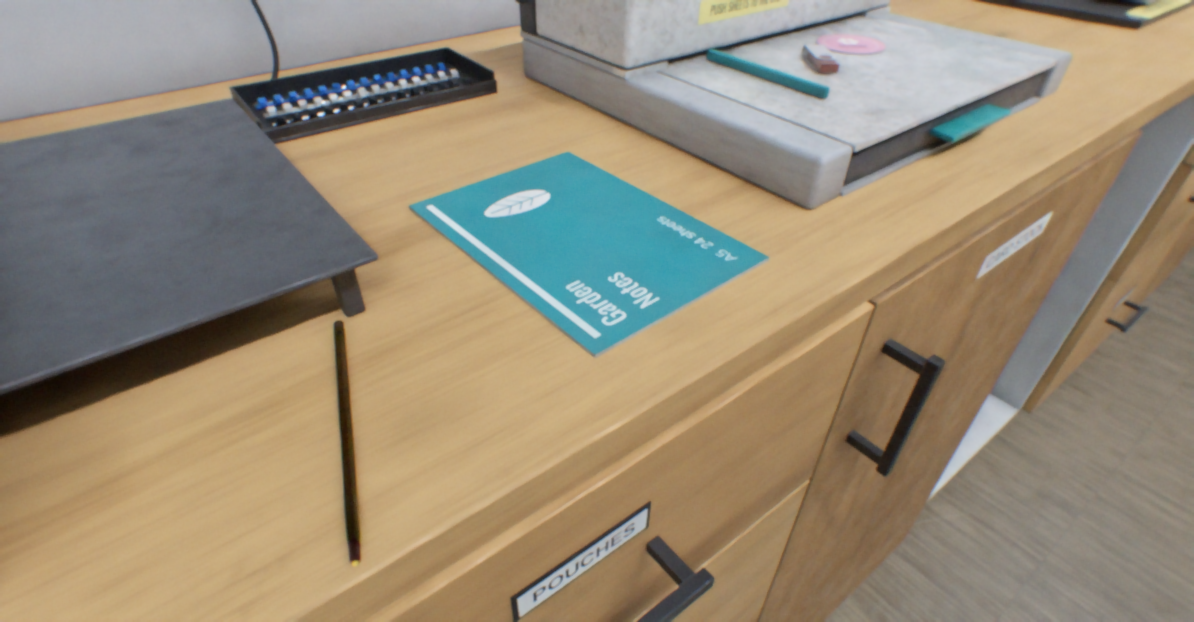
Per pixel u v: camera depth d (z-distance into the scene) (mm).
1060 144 555
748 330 353
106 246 339
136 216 365
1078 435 1463
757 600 649
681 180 496
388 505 263
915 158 522
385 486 271
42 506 262
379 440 291
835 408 480
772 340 357
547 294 374
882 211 459
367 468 278
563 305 366
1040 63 600
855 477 640
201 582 237
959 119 536
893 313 452
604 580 372
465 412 304
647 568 405
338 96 629
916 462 814
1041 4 919
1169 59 749
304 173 504
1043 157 534
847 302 398
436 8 776
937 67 589
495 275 390
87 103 615
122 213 367
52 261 328
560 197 468
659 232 430
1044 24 875
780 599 719
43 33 571
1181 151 1002
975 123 529
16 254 333
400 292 380
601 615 398
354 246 340
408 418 301
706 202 468
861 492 696
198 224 358
